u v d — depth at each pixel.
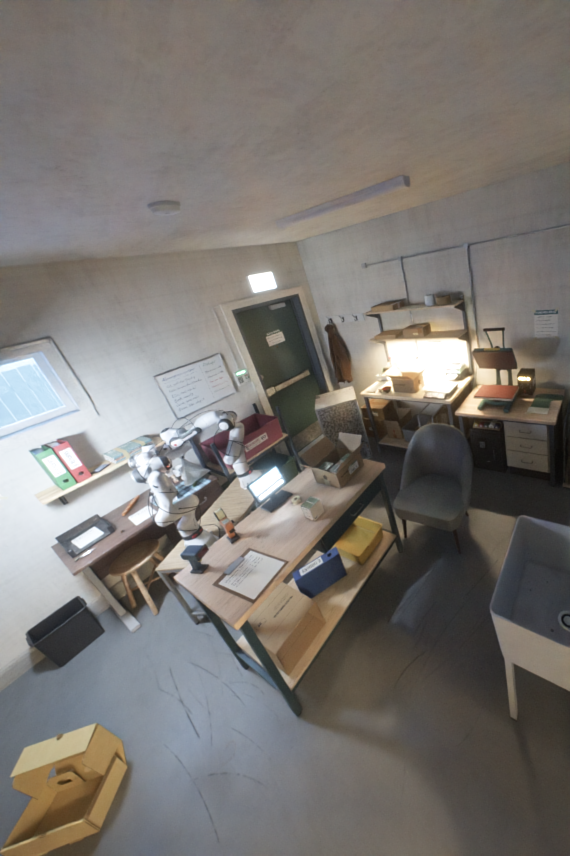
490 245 2.971
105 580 2.667
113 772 1.644
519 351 3.264
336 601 2.132
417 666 1.895
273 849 1.379
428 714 1.689
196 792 1.582
